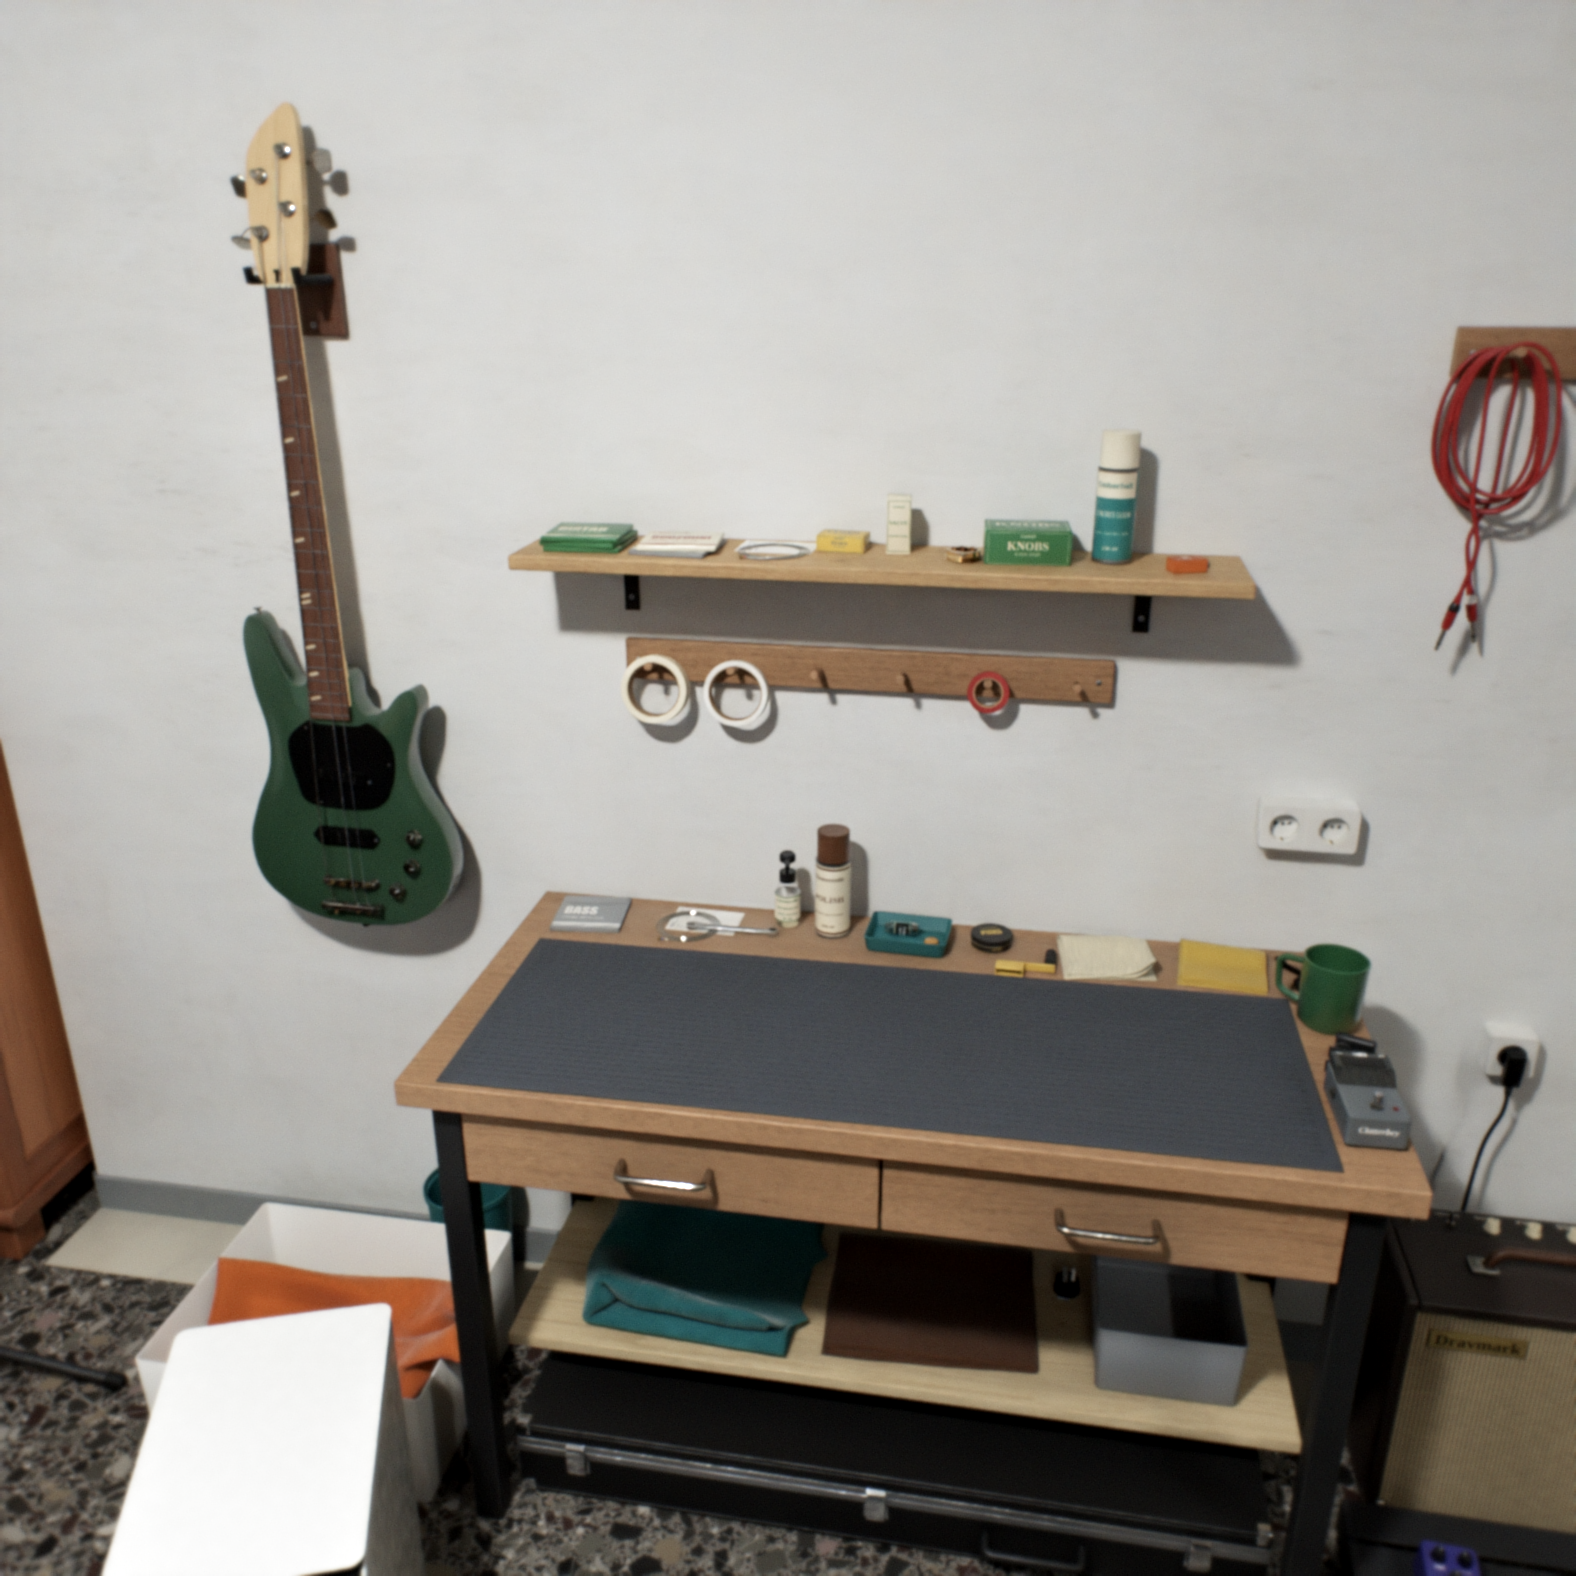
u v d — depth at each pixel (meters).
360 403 1.968
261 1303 2.206
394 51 1.788
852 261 1.780
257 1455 1.512
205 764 2.235
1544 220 1.627
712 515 1.935
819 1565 1.910
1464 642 1.816
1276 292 1.705
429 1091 1.680
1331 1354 1.619
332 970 2.339
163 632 2.160
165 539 2.101
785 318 1.821
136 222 1.931
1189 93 1.645
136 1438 2.116
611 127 1.774
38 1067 2.481
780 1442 1.948
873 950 1.994
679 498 1.934
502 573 2.023
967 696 1.964
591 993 1.879
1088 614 1.891
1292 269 1.693
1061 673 1.909
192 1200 2.573
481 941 2.263
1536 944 1.946
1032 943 2.020
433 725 2.134
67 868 2.360
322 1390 1.598
